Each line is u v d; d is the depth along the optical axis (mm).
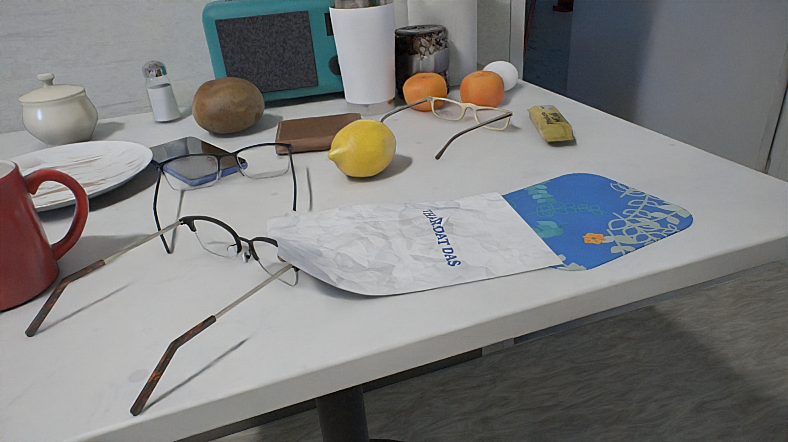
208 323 347
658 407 1240
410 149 669
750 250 436
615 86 2083
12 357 378
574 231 466
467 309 386
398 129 738
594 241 450
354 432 824
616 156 603
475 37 908
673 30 1790
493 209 509
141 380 348
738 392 1263
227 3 798
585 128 687
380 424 1252
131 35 869
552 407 1260
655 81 1903
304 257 407
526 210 505
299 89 859
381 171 615
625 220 476
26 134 838
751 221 462
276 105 886
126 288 443
